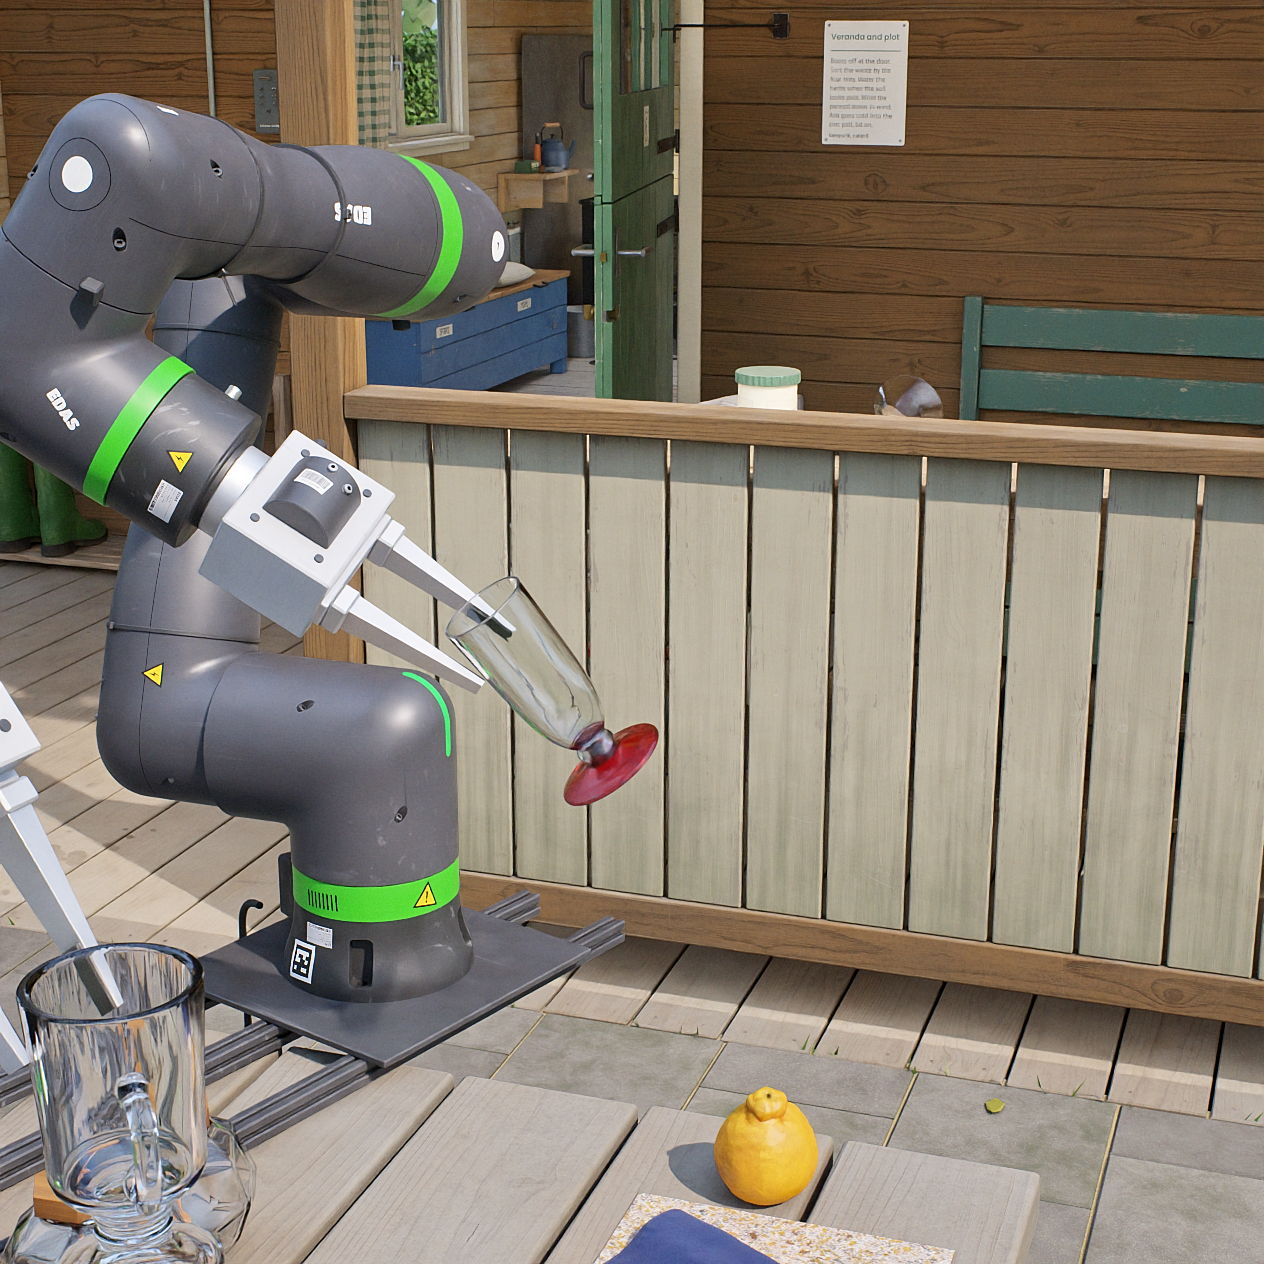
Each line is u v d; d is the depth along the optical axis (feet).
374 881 5.379
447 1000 5.453
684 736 10.535
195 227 4.188
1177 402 16.755
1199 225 16.471
